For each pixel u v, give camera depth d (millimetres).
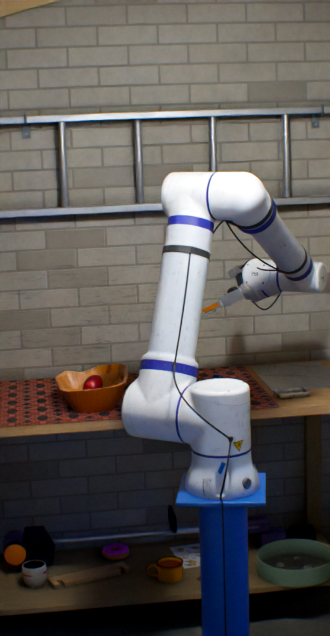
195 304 2881
